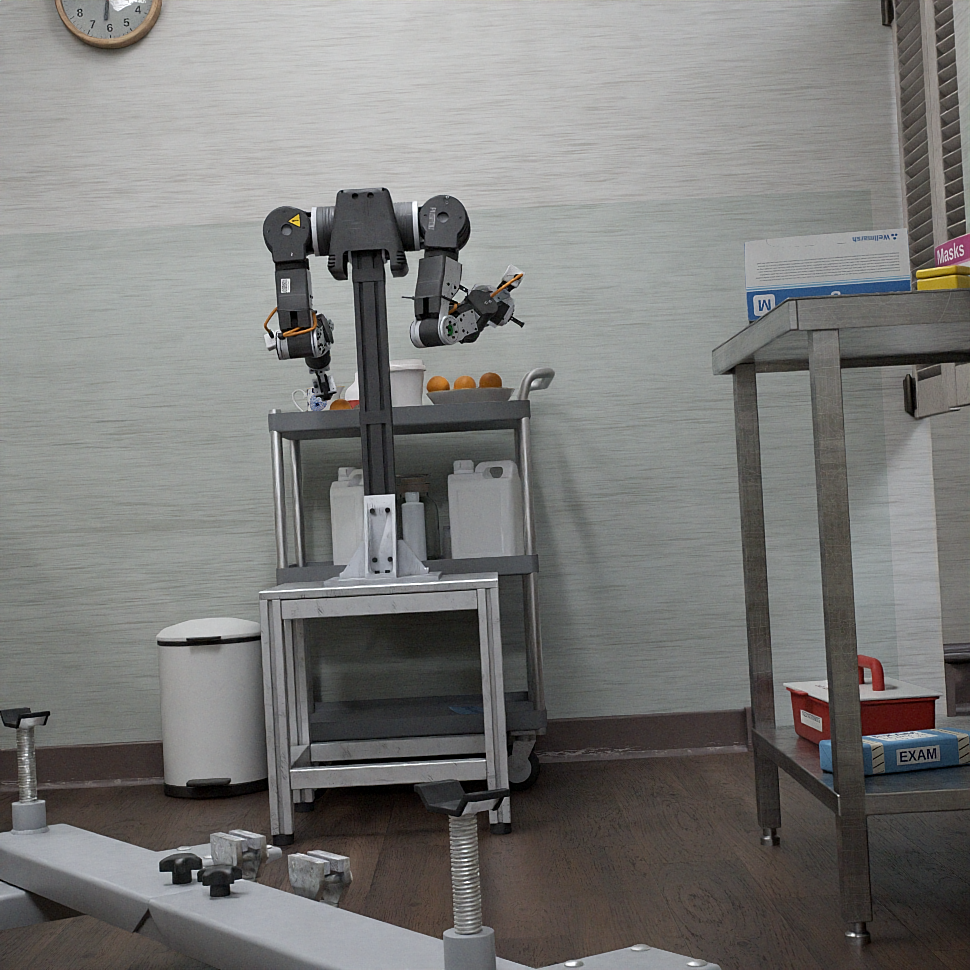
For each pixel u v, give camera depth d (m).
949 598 4.753
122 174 4.230
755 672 3.043
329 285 4.226
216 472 4.216
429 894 2.797
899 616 4.212
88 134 4.232
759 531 3.048
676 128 4.234
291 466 4.154
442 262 3.448
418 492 3.899
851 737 2.343
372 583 3.371
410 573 3.466
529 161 4.232
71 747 4.193
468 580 3.304
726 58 4.238
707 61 4.238
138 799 3.950
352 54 4.237
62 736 4.203
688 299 4.226
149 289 4.225
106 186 4.229
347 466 4.217
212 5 4.238
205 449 4.217
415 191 4.230
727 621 4.211
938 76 3.706
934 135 3.735
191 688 3.924
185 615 4.209
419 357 4.222
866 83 4.237
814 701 2.793
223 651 3.929
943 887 2.653
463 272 4.227
